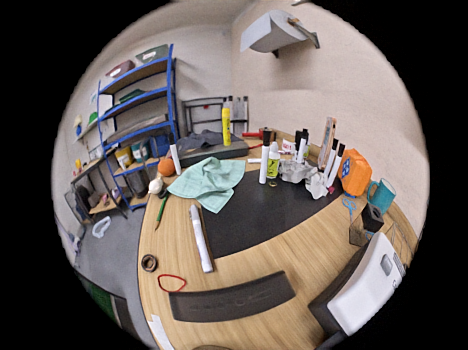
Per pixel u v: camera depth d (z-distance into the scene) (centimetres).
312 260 13.6
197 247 16.5
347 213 20.2
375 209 10.9
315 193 24.7
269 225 20.2
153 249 14.6
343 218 19.3
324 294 6.7
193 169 31.9
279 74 52.7
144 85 78.9
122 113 81.9
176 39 52.4
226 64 105.6
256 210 23.3
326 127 31.6
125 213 113.0
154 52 39.8
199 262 14.3
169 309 6.6
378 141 18.3
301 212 22.2
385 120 11.8
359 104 20.6
